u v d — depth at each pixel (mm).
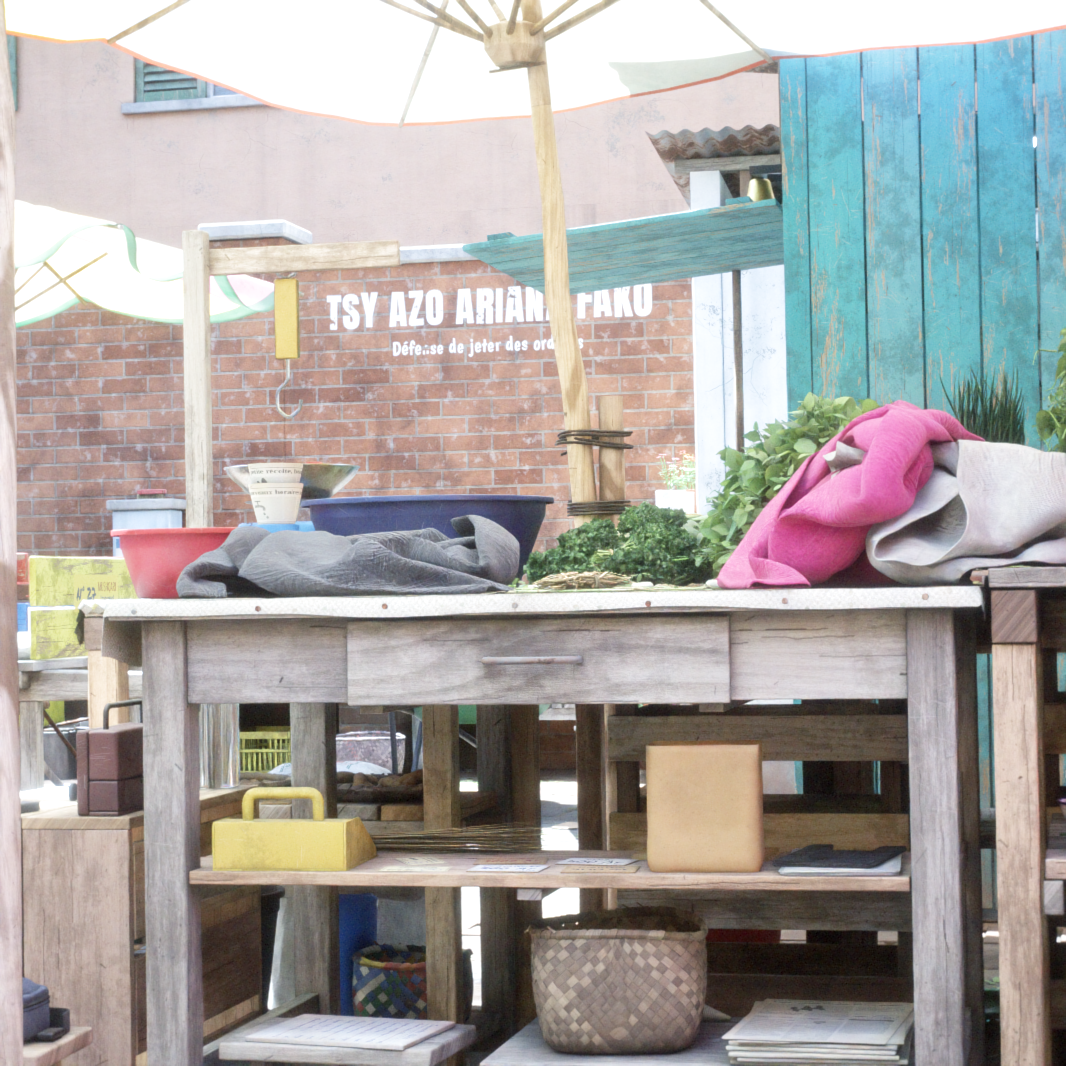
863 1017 2951
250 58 5431
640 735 3518
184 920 2940
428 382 10571
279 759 10545
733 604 2761
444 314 10560
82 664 6455
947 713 2738
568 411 4633
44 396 10978
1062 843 2853
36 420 10984
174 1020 2940
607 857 3013
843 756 3451
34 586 6170
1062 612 3338
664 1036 2875
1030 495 2757
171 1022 2941
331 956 3503
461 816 3643
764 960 3781
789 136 5614
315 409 10685
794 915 3463
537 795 3953
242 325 10764
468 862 2985
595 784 4485
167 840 2946
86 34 5145
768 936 4232
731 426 8755
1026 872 2689
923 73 5548
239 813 3496
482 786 3886
